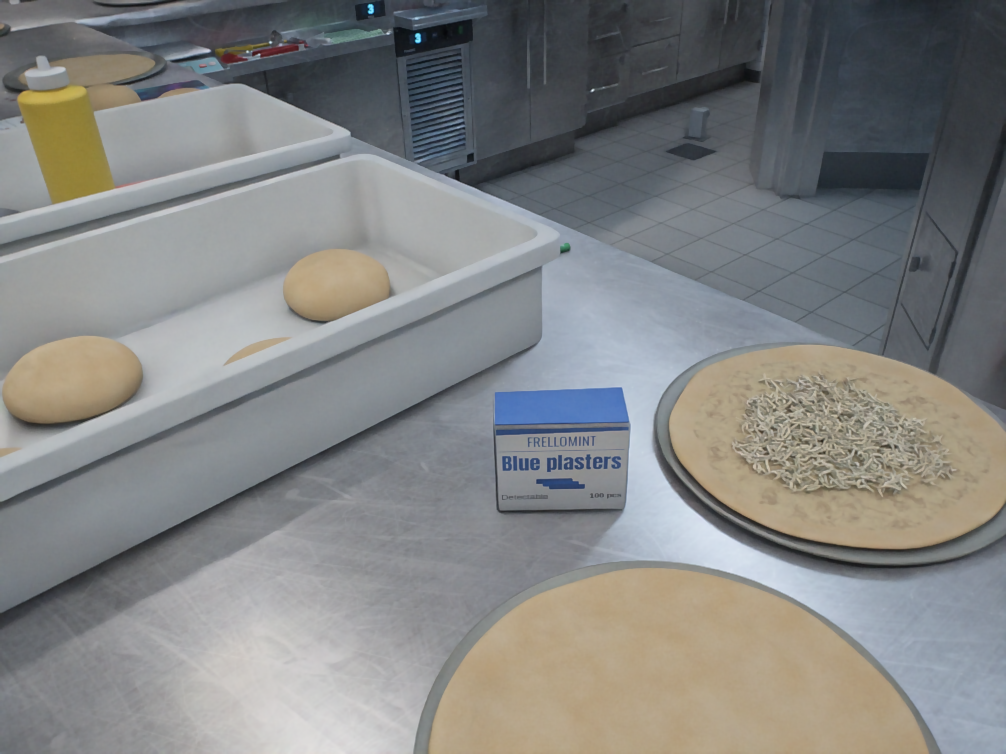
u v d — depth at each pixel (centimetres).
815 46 324.2
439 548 63.6
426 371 77.4
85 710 52.7
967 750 49.2
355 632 57.3
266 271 98.1
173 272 90.4
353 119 306.9
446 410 78.3
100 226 94.1
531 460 63.7
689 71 458.9
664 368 83.3
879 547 61.0
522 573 61.4
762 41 490.0
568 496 65.7
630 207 351.5
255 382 63.7
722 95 483.3
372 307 70.0
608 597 58.0
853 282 292.6
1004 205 161.7
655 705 51.2
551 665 53.7
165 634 57.5
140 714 52.4
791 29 328.7
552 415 62.6
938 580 60.0
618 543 63.7
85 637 57.4
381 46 276.5
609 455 63.5
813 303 281.0
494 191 369.5
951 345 179.2
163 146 125.5
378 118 313.7
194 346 86.8
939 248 184.4
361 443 74.4
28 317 82.2
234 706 52.7
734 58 480.4
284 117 119.1
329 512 67.2
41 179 116.8
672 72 450.0
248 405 65.6
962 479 67.4
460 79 333.3
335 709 52.4
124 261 86.4
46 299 82.7
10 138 112.4
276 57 254.6
